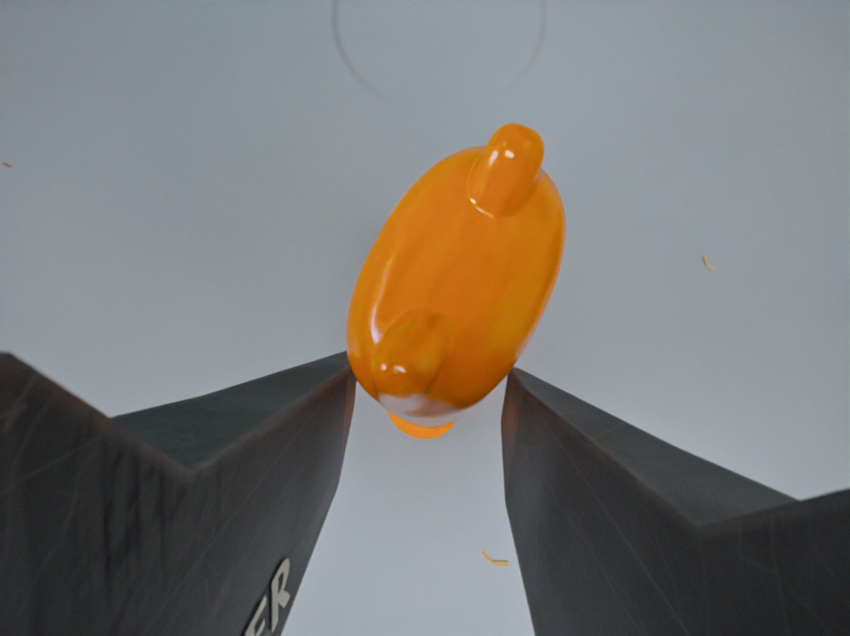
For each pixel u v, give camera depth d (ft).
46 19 0.603
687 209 0.565
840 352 0.541
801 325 0.545
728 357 0.541
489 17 0.602
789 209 0.565
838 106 0.583
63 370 0.541
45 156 0.577
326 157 0.576
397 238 0.222
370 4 0.605
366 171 0.574
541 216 0.222
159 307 0.551
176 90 0.589
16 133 0.582
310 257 0.559
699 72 0.590
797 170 0.572
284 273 0.556
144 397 0.536
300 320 0.548
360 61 0.594
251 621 0.205
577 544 0.217
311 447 0.243
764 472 0.523
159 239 0.562
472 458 0.526
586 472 0.214
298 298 0.552
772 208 0.565
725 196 0.568
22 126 0.583
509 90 0.588
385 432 0.530
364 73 0.592
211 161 0.576
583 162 0.574
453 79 0.590
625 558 0.184
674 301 0.550
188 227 0.564
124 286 0.554
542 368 0.539
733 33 0.598
